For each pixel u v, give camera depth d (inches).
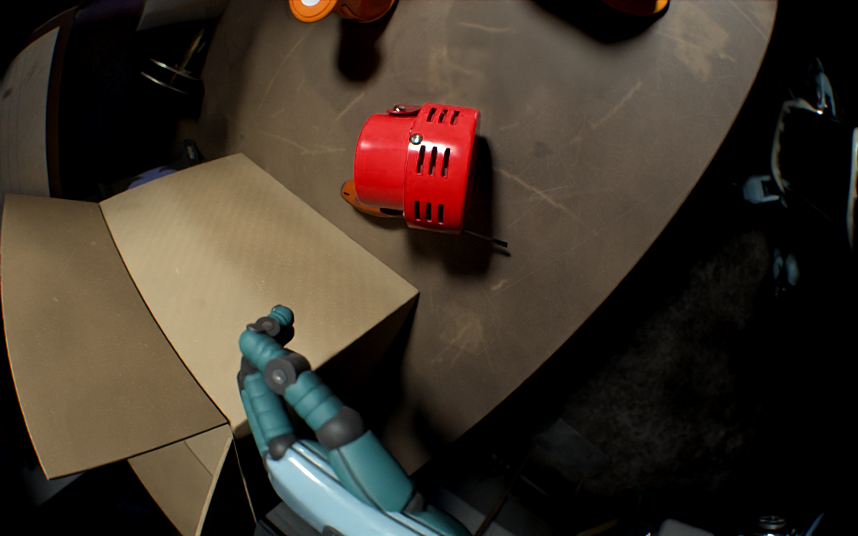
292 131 13.86
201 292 9.92
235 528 9.47
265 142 14.99
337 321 11.17
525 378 12.47
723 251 33.87
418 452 17.68
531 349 11.90
